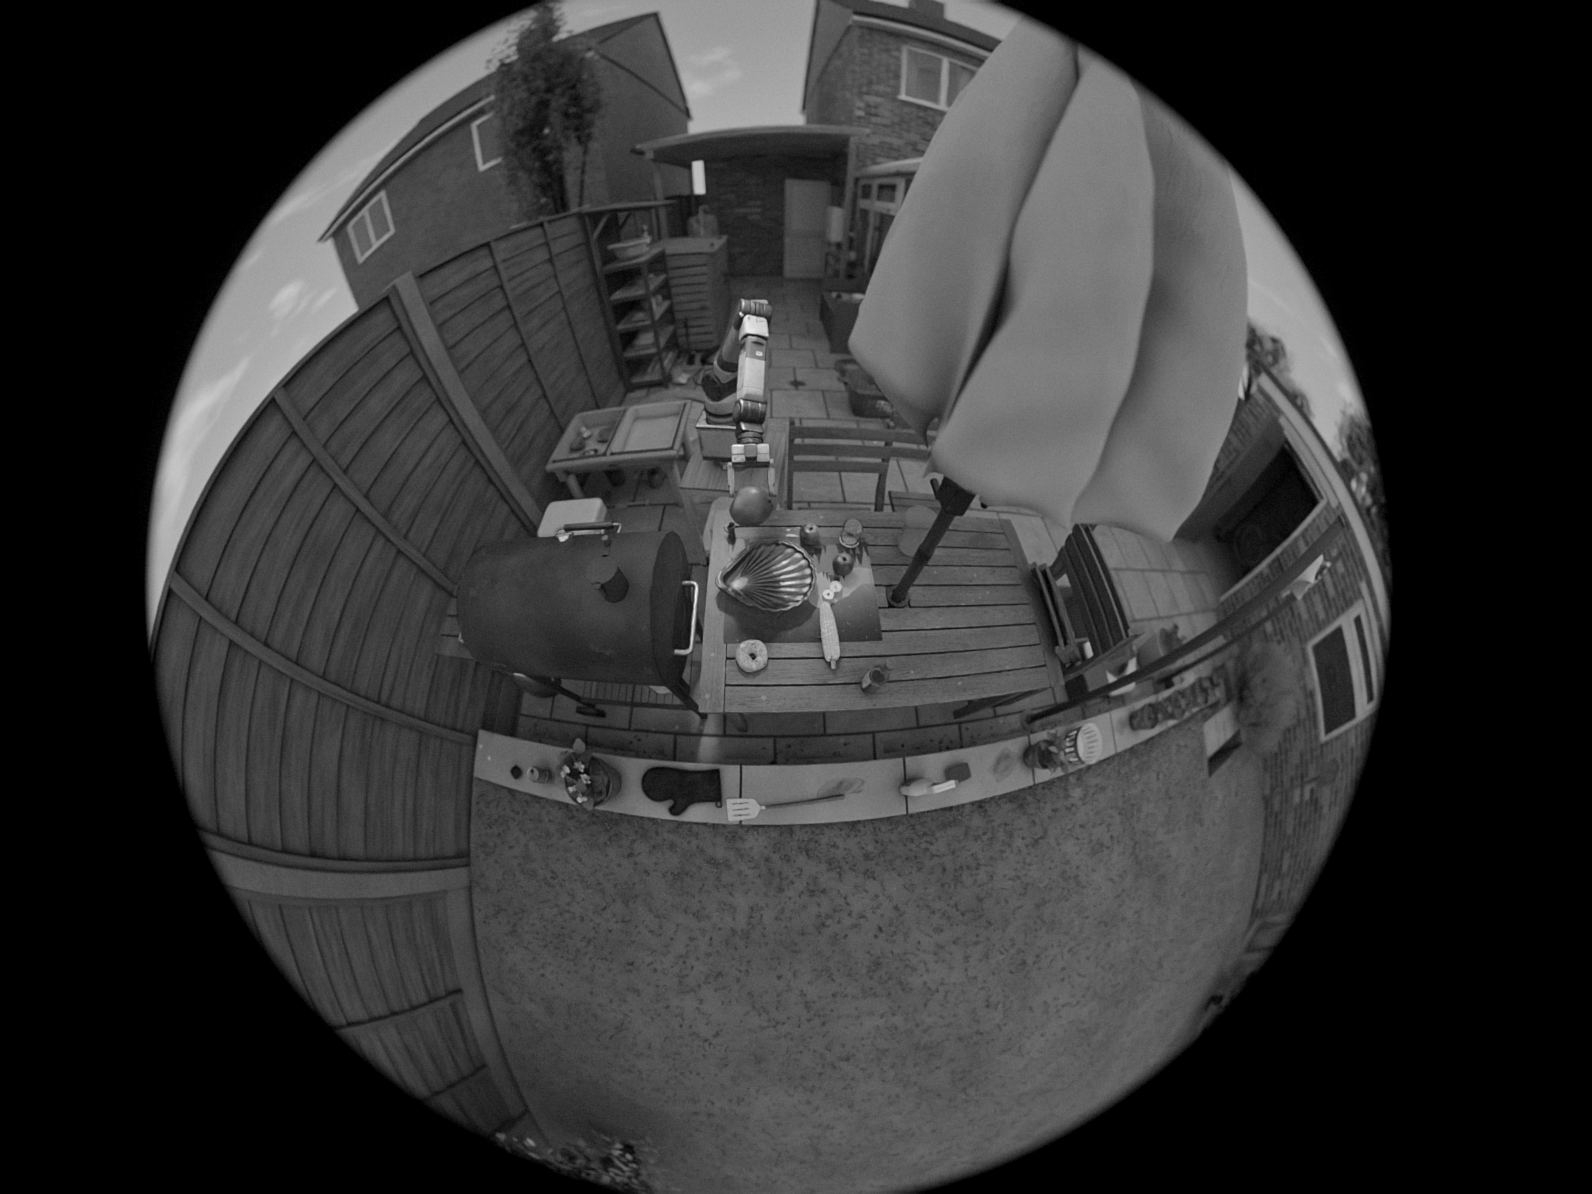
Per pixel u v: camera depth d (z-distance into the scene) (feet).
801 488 7.547
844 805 3.717
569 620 2.546
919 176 0.681
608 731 5.093
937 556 3.856
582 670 2.759
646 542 2.830
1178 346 0.486
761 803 3.748
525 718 5.096
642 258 6.470
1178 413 0.617
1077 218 0.338
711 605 3.565
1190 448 0.652
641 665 2.681
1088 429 0.805
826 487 7.564
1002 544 3.959
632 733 5.099
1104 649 2.715
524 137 2.922
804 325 12.365
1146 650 5.071
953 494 2.197
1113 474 0.973
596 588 2.257
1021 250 0.588
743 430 2.830
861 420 8.867
